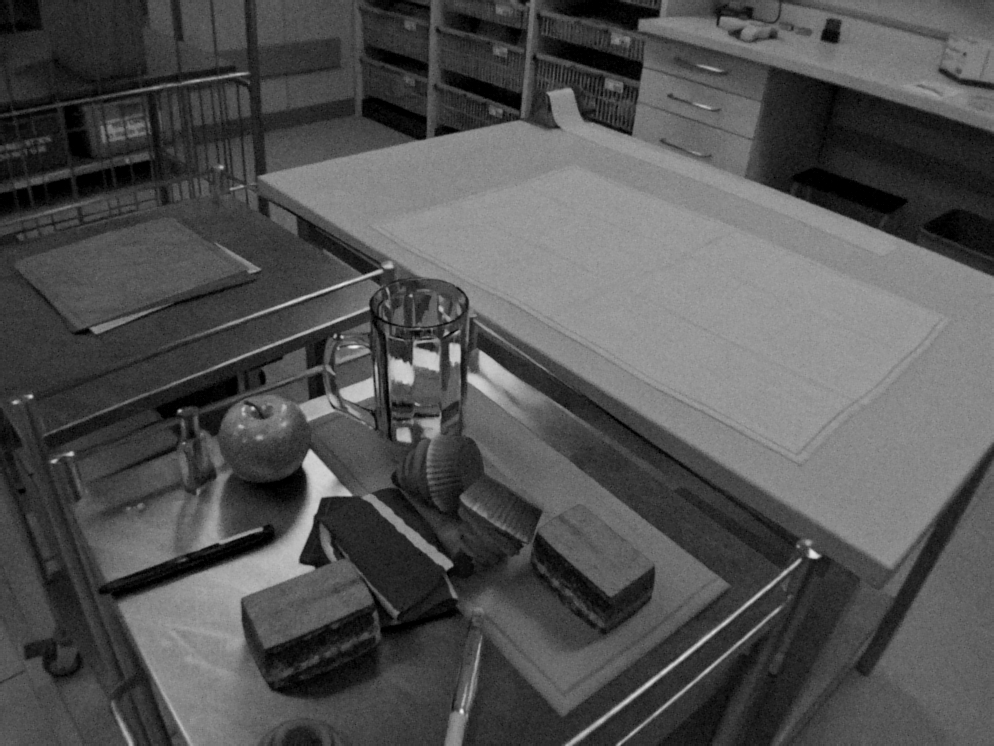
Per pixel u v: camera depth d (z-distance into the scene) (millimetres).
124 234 1072
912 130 2643
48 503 750
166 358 834
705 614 595
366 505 636
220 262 1017
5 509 1764
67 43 1540
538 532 593
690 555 643
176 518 641
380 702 515
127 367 815
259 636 502
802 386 868
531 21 3263
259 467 652
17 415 688
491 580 610
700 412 816
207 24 3677
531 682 535
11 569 1619
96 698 1389
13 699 1365
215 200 1198
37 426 703
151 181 3498
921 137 2628
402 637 561
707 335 948
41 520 1586
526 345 911
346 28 4207
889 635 1468
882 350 947
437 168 1371
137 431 667
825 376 888
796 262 1145
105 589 564
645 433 814
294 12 3956
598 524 602
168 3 3501
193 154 3507
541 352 896
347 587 541
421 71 4270
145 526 631
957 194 2636
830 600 731
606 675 543
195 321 900
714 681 656
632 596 565
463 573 594
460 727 493
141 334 870
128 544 613
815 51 2464
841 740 1415
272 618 515
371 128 4308
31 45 1779
